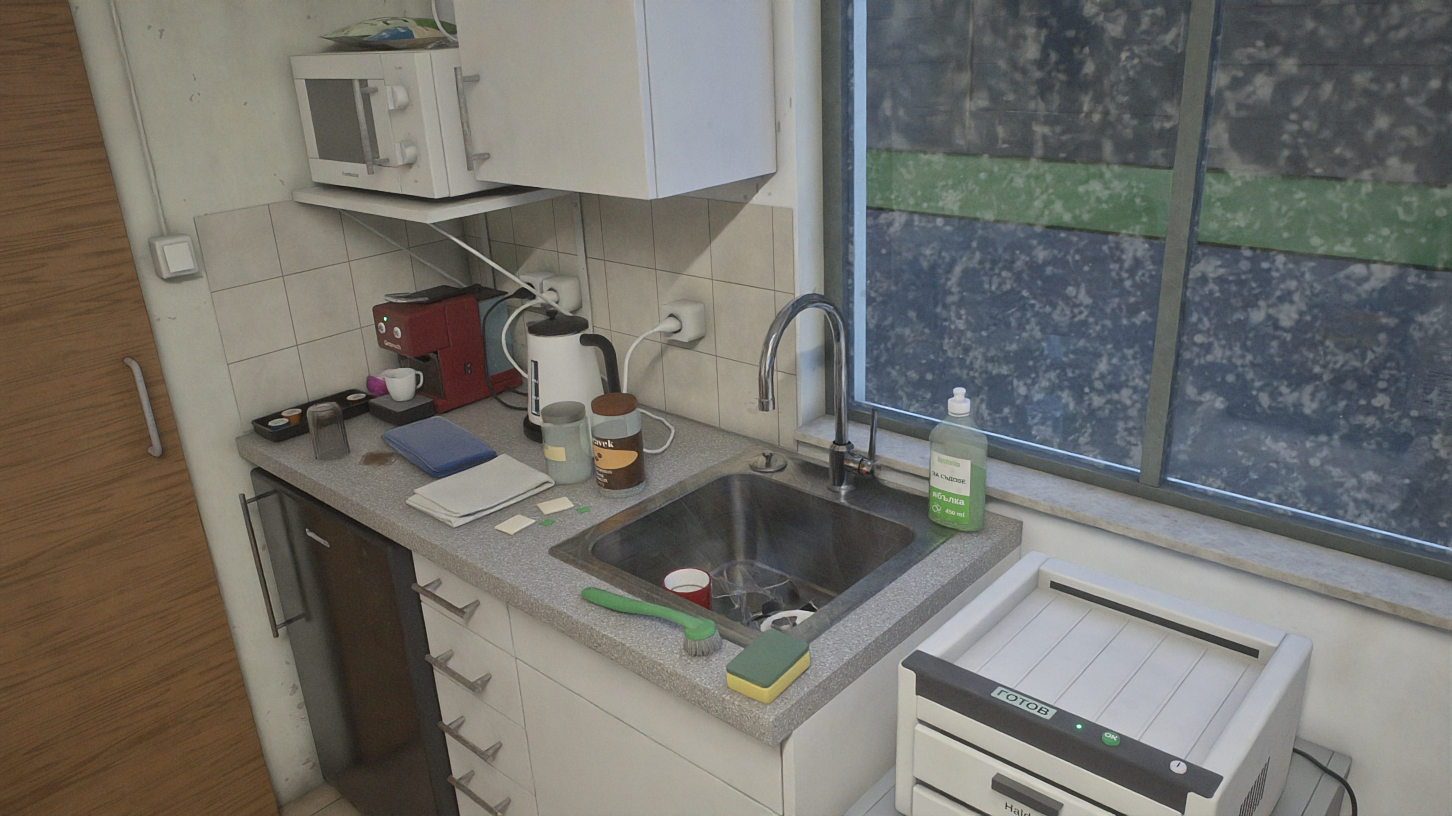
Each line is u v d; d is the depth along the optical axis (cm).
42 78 170.3
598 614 142.4
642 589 147.4
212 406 207.2
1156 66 988.2
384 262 228.4
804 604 169.6
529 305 213.1
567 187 164.8
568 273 219.9
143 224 190.3
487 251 236.9
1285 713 118.2
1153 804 104.5
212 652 214.2
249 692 226.6
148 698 206.1
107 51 179.8
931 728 127.2
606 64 150.4
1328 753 137.7
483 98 172.5
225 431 210.2
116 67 181.4
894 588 144.9
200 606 210.2
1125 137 1027.5
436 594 178.3
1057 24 1039.7
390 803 214.6
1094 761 108.0
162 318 196.4
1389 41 855.2
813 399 188.5
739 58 160.7
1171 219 139.0
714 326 194.7
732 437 198.3
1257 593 139.4
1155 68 989.3
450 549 161.9
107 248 183.2
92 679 197.2
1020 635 132.6
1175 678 122.7
